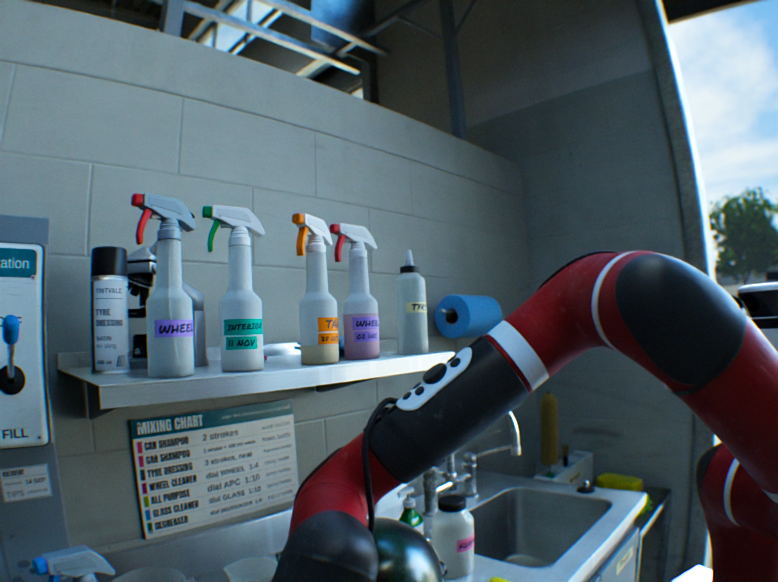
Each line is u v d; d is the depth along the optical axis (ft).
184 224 2.239
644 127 5.884
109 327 2.293
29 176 2.629
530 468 6.822
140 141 3.215
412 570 2.222
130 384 1.827
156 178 3.298
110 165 3.051
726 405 1.200
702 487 1.993
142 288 2.833
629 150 6.054
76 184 2.866
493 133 7.652
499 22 7.512
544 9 6.893
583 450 6.466
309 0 8.498
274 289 3.986
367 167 4.882
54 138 2.753
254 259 3.867
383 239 4.962
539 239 7.079
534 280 7.131
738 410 1.191
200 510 3.281
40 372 1.881
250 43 10.118
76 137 2.867
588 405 6.454
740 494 1.695
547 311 1.712
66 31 2.772
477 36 7.845
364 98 9.568
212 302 3.571
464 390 1.703
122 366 2.330
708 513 2.033
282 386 2.367
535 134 7.103
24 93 2.584
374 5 9.753
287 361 3.105
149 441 3.080
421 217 5.437
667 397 5.657
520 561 4.715
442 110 8.416
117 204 3.077
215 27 17.039
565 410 6.704
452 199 5.896
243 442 3.614
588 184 6.509
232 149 3.778
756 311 2.061
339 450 1.847
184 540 3.108
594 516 4.329
